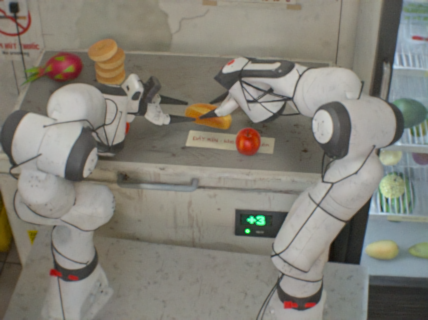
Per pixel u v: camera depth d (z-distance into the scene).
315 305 1.987
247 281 2.202
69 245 1.992
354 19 2.696
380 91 2.060
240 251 2.513
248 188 2.319
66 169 1.622
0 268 3.125
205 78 2.630
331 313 2.115
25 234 2.565
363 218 2.448
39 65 2.698
